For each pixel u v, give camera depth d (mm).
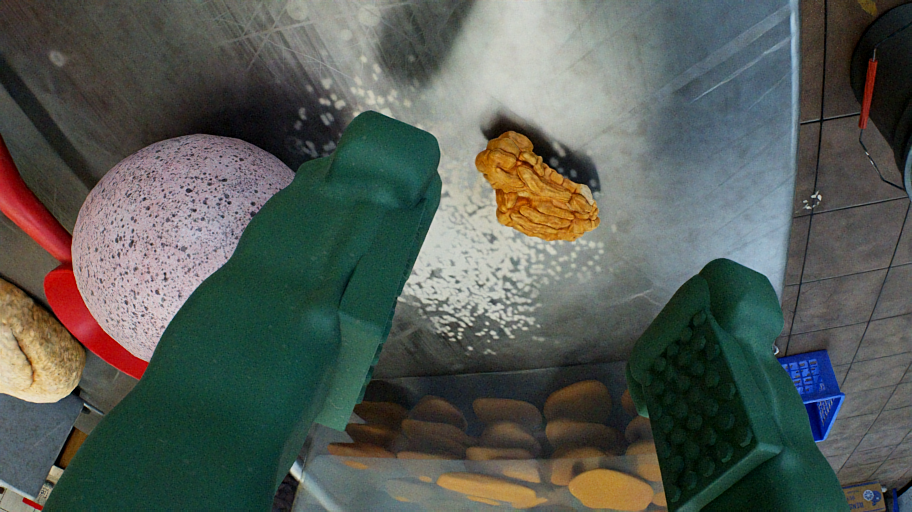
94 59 112
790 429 68
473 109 113
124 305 89
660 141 111
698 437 73
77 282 100
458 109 113
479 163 113
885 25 740
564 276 151
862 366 1639
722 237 130
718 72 96
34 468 292
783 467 60
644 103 105
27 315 223
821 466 62
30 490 284
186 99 120
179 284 88
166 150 99
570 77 103
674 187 120
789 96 96
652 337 94
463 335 183
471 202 134
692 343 84
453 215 138
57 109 127
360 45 104
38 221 128
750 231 127
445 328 181
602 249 140
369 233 65
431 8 96
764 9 84
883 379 1697
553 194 114
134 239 87
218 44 107
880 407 1879
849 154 1005
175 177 93
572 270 148
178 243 88
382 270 61
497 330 177
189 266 89
